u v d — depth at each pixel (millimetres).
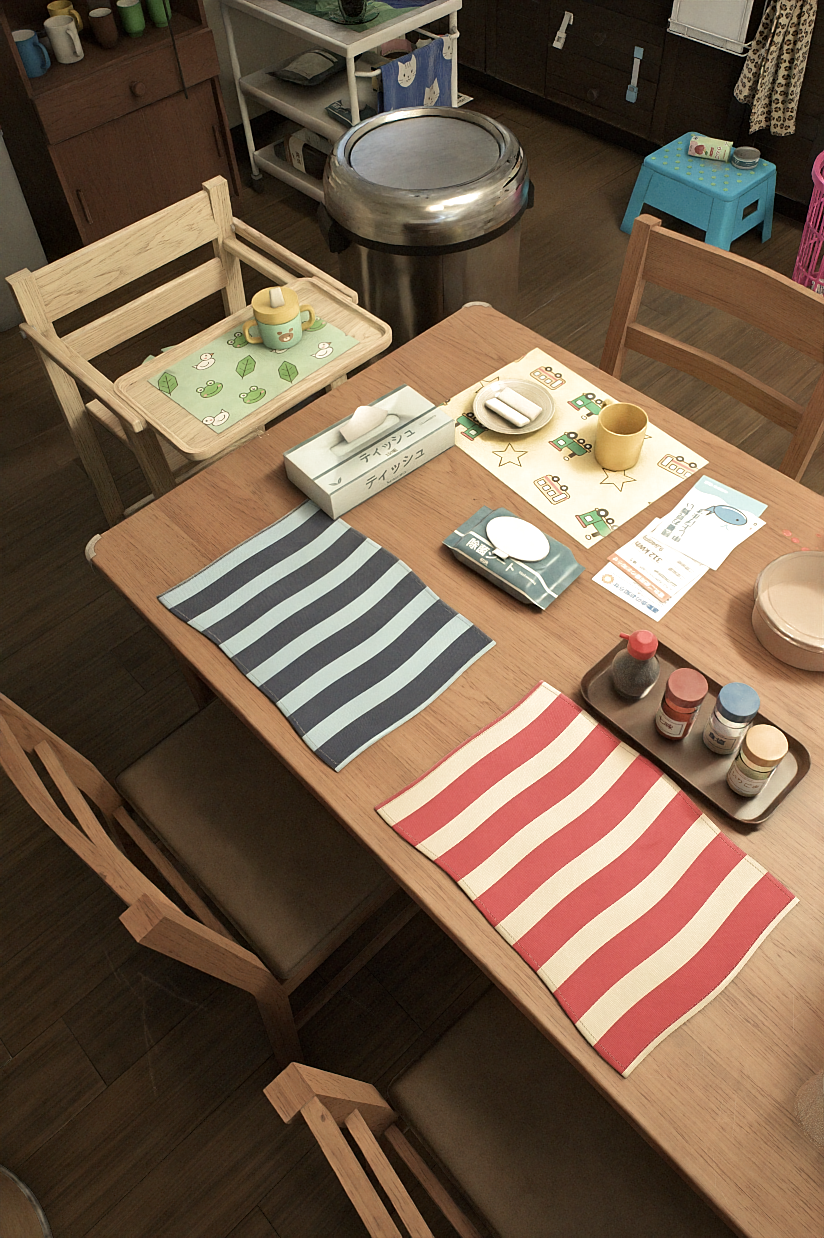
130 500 2298
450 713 1085
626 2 2834
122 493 2314
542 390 1390
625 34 2902
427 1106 1074
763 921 921
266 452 1366
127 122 2612
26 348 2689
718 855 964
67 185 2592
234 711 1118
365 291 1894
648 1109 829
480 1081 1085
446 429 1315
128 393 1453
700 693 974
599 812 1000
